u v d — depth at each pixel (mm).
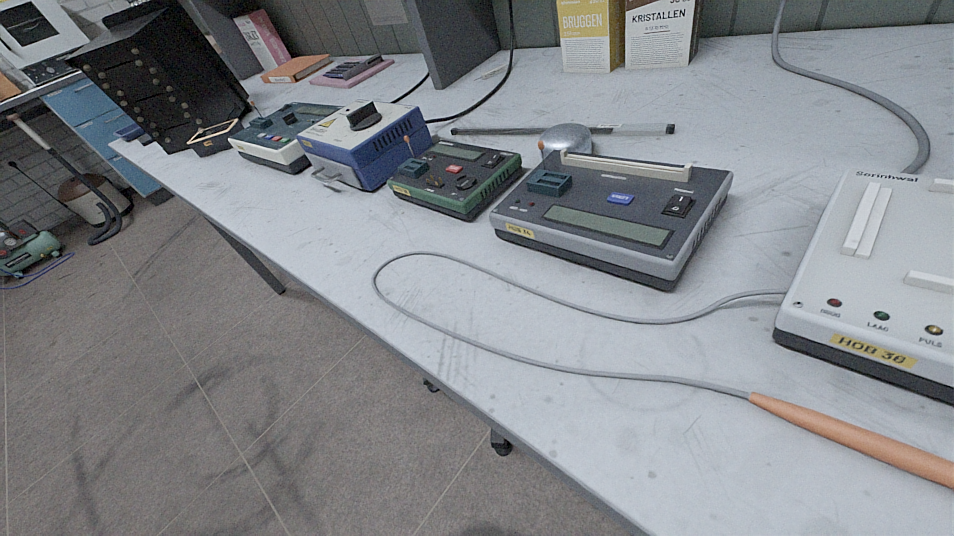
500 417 261
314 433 1178
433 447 1046
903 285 214
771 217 319
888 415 208
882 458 191
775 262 289
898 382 209
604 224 311
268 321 1615
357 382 1268
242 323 1652
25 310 2277
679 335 268
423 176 468
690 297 287
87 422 1483
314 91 1021
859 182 272
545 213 343
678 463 216
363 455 1085
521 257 365
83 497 1248
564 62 643
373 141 508
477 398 275
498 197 446
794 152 366
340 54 1250
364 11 1047
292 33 1354
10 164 2715
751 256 298
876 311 207
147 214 2854
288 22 1324
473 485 953
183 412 1385
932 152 323
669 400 240
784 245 297
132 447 1337
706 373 246
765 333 254
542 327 303
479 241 399
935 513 178
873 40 464
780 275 280
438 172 464
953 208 239
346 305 384
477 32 777
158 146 1037
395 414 1147
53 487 1309
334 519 988
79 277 2399
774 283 277
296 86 1114
